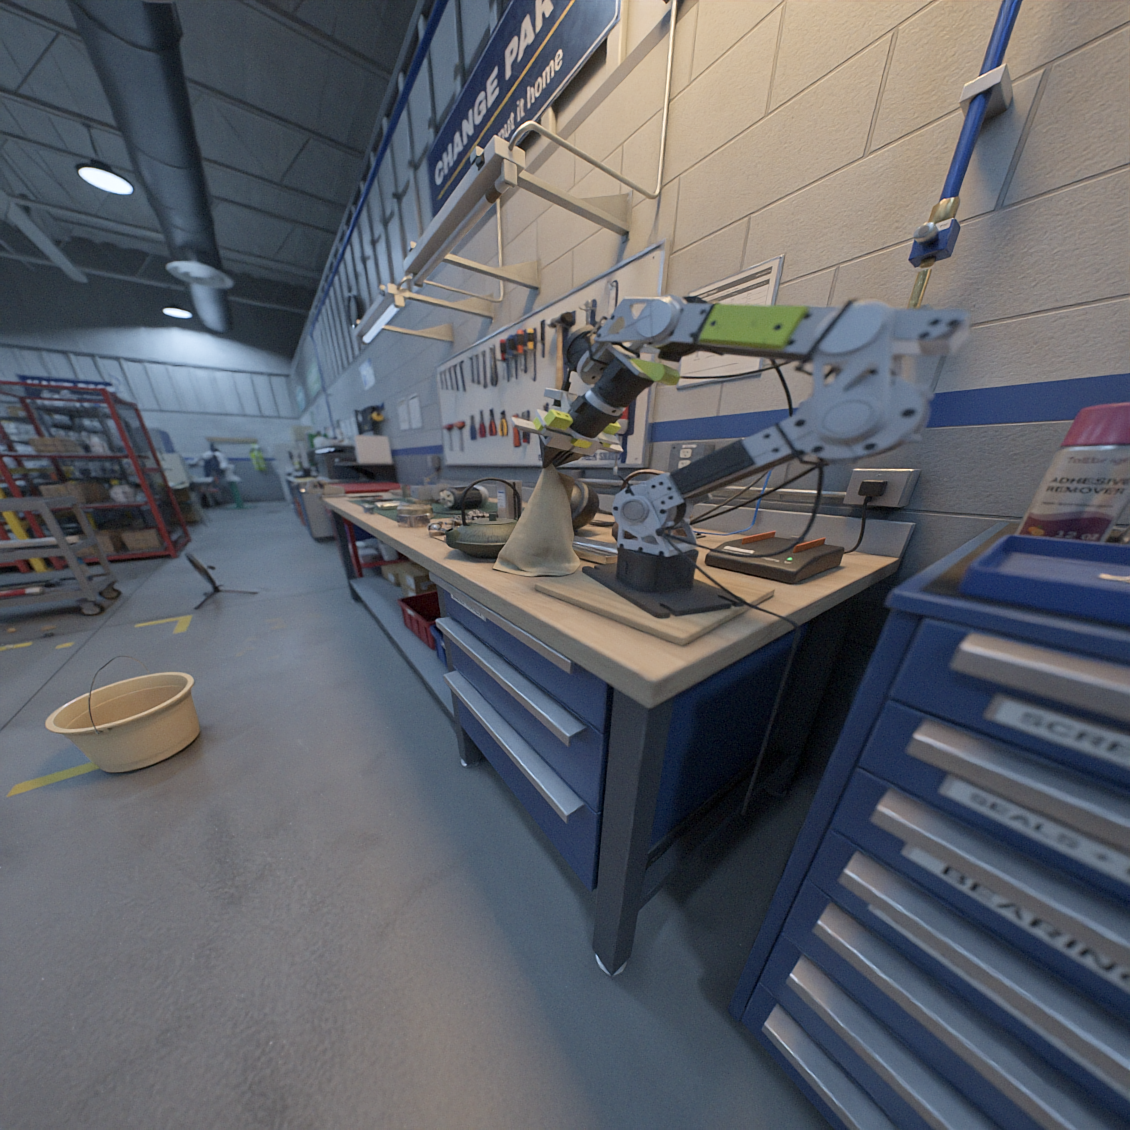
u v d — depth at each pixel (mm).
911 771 314
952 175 556
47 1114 514
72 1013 608
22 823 930
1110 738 227
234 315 7406
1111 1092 265
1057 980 271
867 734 351
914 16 591
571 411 518
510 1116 512
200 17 3087
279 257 6687
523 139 1327
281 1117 511
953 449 667
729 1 765
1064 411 568
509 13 1211
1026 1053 295
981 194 581
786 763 944
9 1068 553
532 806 728
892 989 336
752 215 821
